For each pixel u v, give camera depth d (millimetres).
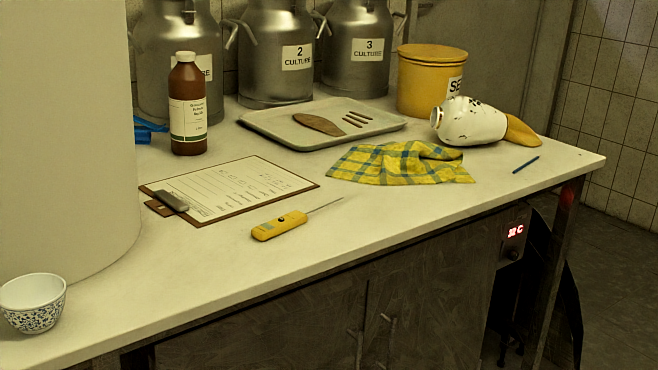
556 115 3301
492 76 3098
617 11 2924
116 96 889
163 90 1530
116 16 863
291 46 1698
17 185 795
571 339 1815
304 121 1648
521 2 3034
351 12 1855
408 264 1274
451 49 1816
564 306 1889
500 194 1298
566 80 3211
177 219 1113
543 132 3311
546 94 3233
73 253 881
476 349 1606
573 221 1628
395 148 1384
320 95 1958
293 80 1743
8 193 794
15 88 751
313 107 1795
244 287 921
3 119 756
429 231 1171
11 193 796
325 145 1494
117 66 881
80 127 830
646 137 2940
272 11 1677
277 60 1704
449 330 1481
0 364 739
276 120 1678
